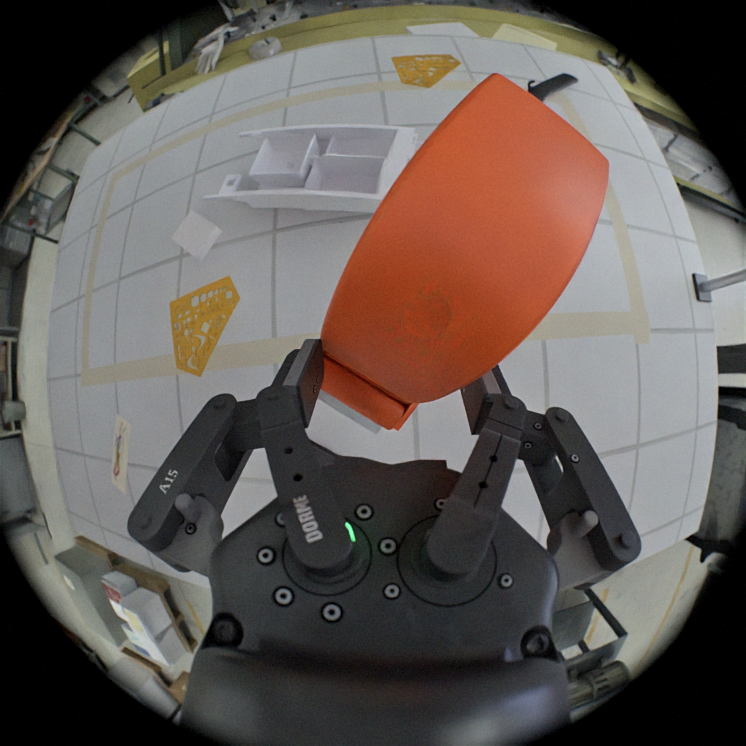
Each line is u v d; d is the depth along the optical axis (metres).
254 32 0.552
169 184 0.468
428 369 0.108
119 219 0.484
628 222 0.375
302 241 0.433
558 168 0.067
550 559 0.051
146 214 0.473
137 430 0.466
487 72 0.400
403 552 0.056
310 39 0.589
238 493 0.441
